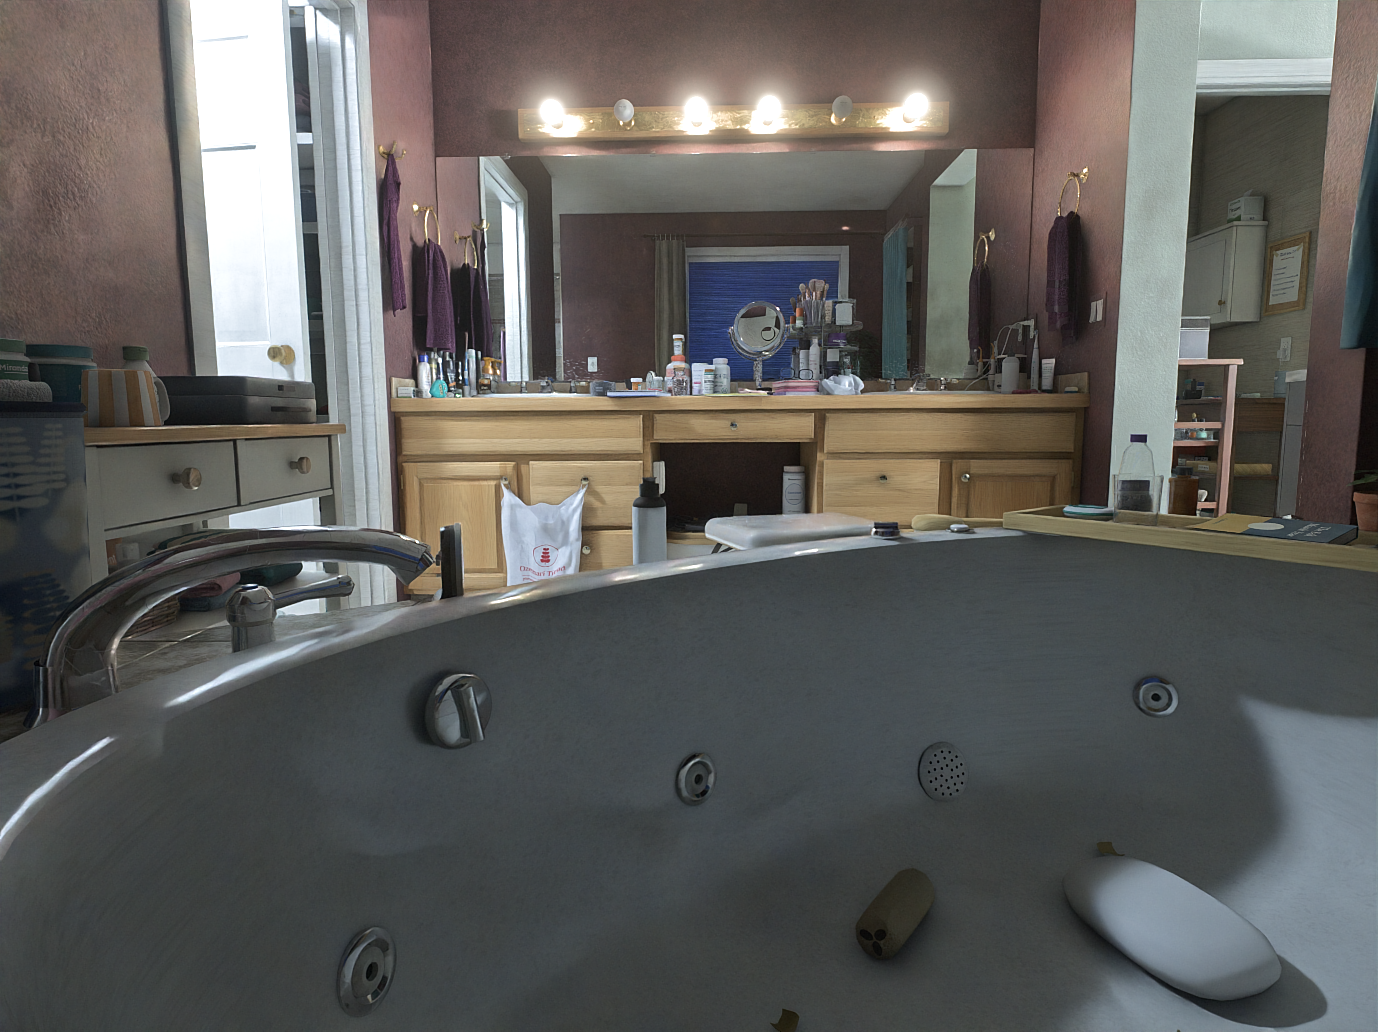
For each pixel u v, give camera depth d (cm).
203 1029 55.8
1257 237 414.2
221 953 59.1
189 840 57.5
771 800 120.6
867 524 190.6
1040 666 145.2
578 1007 91.3
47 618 73.2
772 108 307.3
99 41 150.1
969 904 113.8
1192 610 142.6
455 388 320.9
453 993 82.1
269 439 143.4
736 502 346.3
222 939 59.4
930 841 128.6
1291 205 396.2
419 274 305.9
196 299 176.1
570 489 289.1
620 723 104.2
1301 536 115.9
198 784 59.2
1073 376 288.7
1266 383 414.4
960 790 137.1
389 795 78.3
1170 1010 93.4
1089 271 279.0
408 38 304.0
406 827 79.8
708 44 324.3
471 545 292.7
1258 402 389.8
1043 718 144.6
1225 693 139.0
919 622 137.7
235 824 62.2
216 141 253.9
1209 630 141.2
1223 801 134.3
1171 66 249.9
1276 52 318.8
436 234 334.5
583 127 324.3
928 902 109.0
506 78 328.0
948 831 131.1
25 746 52.0
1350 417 165.2
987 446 283.2
